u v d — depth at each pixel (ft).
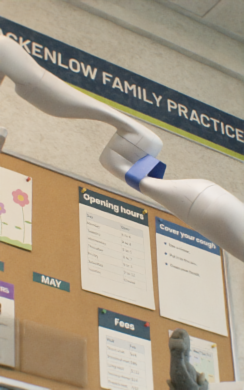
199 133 10.537
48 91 6.879
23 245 8.509
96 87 10.000
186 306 9.220
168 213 9.675
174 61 10.922
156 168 7.075
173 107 10.505
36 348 8.099
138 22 10.756
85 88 9.905
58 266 8.628
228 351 9.251
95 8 10.483
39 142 9.257
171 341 7.052
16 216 8.626
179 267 9.409
